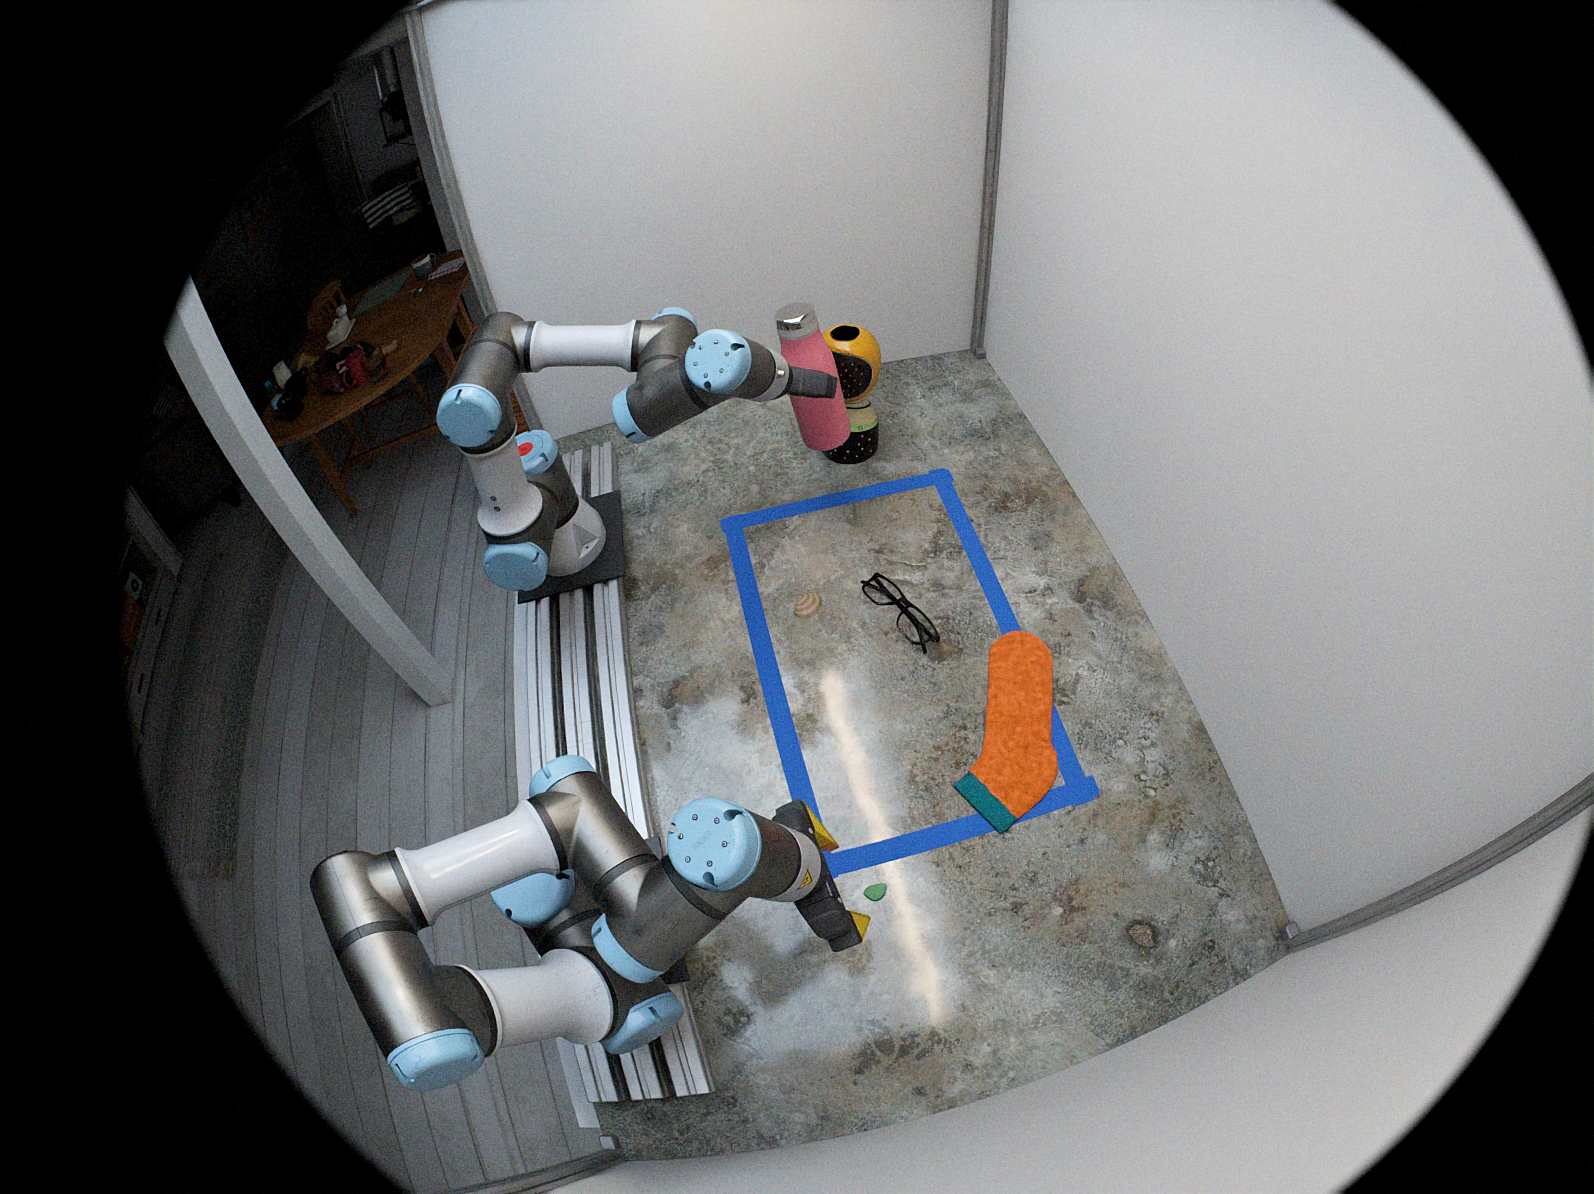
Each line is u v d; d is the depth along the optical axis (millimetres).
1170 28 486
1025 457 1181
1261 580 704
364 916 320
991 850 802
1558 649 300
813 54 788
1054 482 1146
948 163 1008
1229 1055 368
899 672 947
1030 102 831
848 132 921
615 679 898
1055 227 919
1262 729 748
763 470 1169
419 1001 299
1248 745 783
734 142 886
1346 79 320
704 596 1022
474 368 612
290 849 1537
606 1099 578
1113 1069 522
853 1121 609
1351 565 550
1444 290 339
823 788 853
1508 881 284
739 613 1004
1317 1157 137
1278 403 599
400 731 1823
